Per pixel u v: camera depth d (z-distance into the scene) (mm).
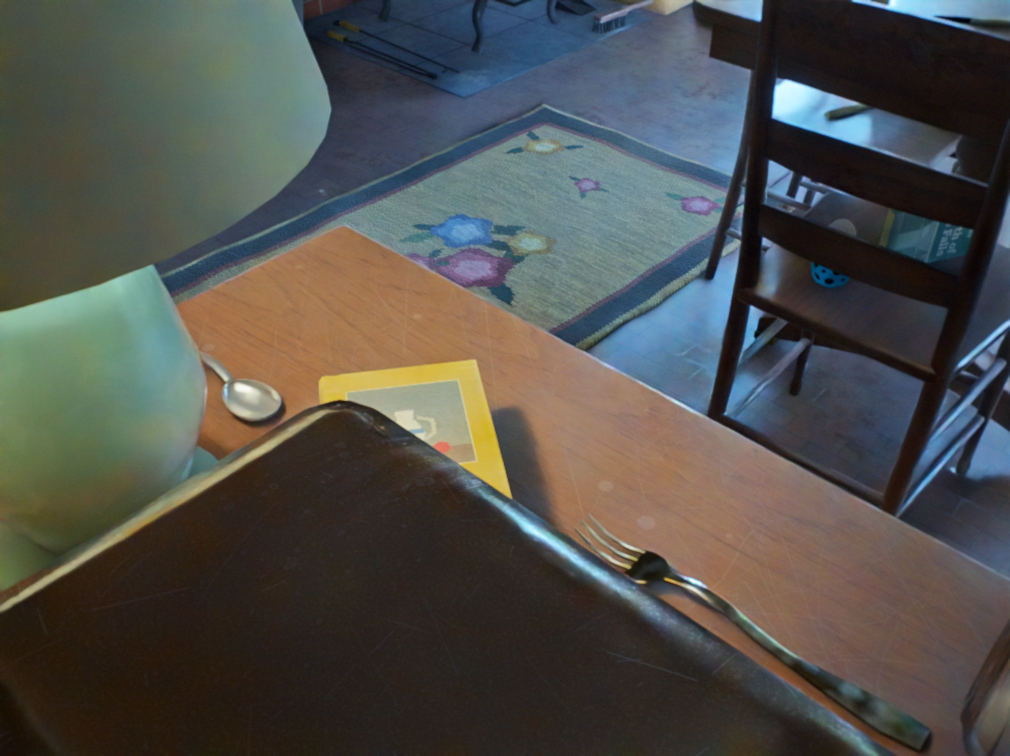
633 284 2362
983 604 503
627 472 576
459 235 2542
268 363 655
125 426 438
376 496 283
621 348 2187
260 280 731
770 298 1544
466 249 2490
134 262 314
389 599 255
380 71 3388
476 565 264
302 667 239
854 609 500
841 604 503
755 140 1393
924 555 527
